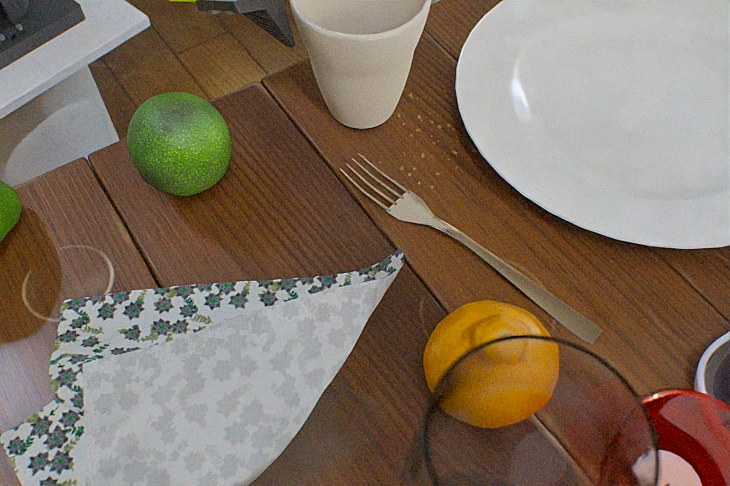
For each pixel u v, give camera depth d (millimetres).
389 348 433
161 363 394
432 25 594
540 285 457
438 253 470
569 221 457
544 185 476
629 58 563
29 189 500
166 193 498
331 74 474
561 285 457
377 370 425
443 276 461
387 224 483
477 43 551
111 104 1552
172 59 1629
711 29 565
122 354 400
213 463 368
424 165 511
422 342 435
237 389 382
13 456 396
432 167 510
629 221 460
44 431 403
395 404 413
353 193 499
